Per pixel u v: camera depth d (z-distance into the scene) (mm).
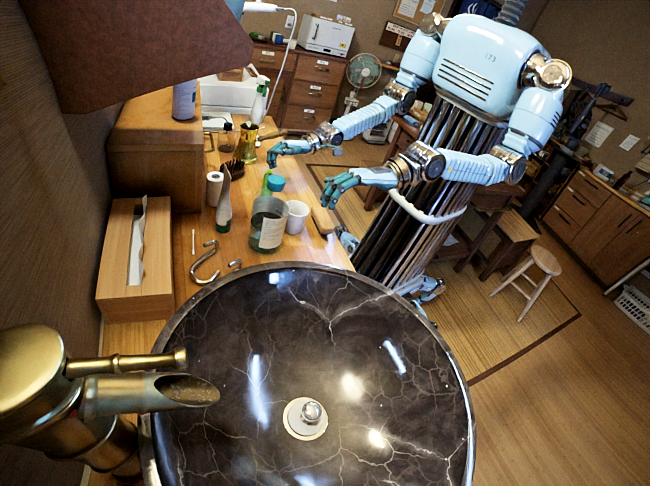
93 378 167
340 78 2617
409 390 428
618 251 2401
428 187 1039
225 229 668
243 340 429
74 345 308
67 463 261
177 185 623
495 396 1375
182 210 672
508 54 684
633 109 2523
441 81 871
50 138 273
